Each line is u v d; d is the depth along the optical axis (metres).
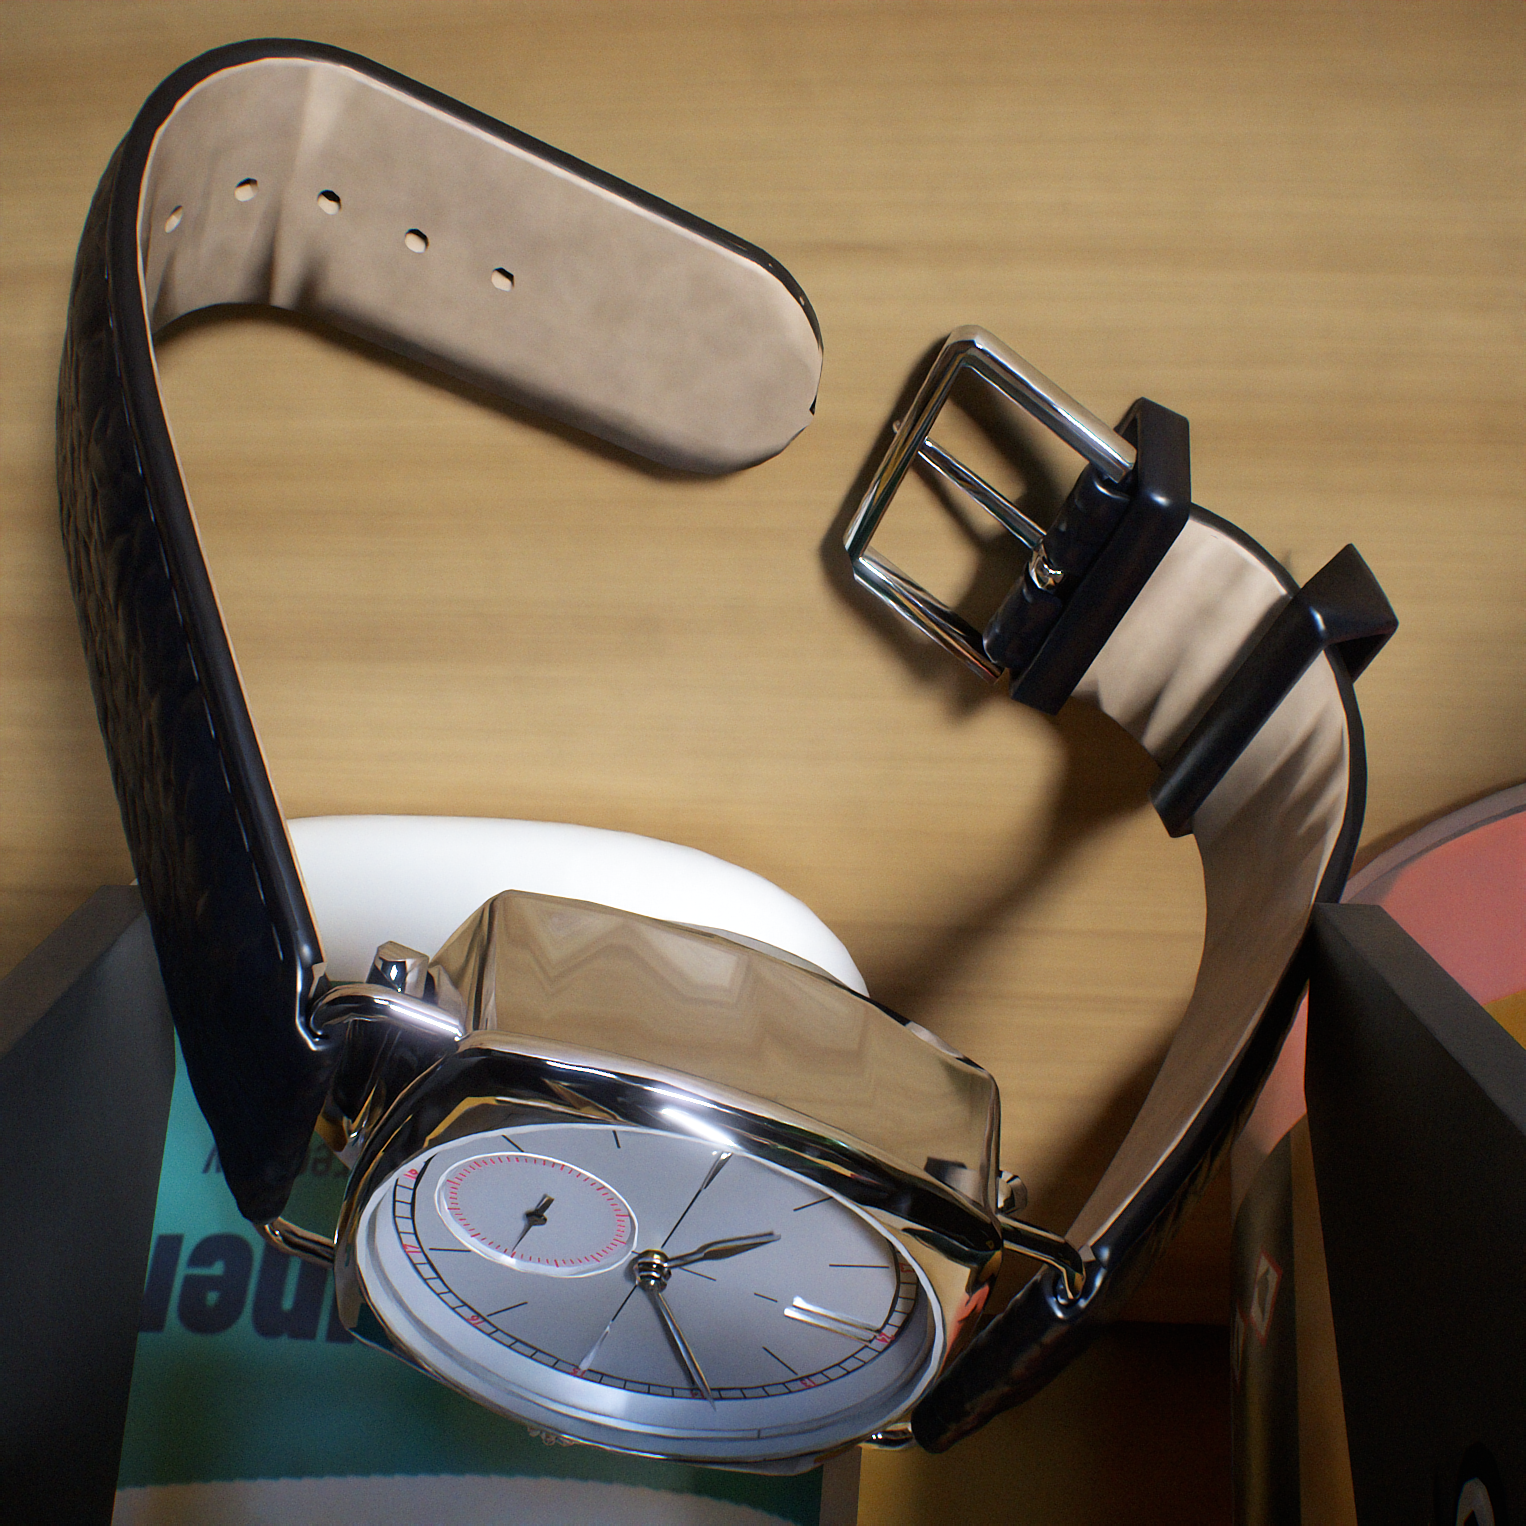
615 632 0.181
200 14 0.143
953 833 0.194
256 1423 0.167
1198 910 0.198
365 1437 0.166
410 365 0.163
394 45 0.143
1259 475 0.161
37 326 0.164
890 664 0.180
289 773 0.198
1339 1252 0.132
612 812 0.197
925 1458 0.254
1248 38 0.136
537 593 0.178
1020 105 0.141
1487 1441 0.104
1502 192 0.141
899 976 0.210
